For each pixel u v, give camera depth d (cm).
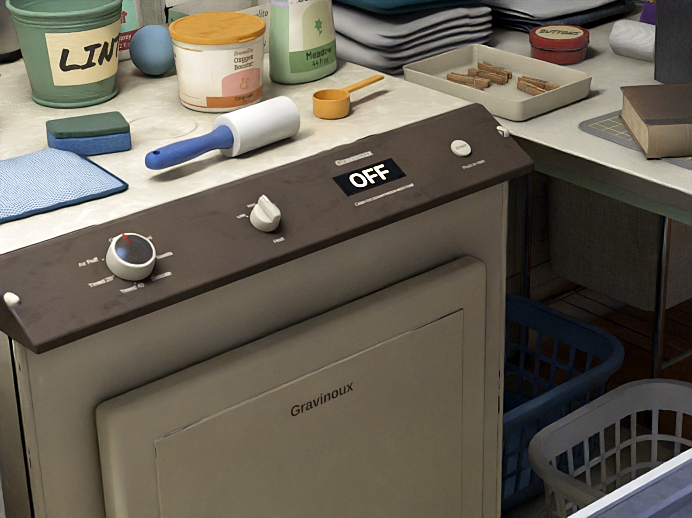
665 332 350.4
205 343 177.4
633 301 311.5
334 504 193.5
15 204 172.3
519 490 284.1
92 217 171.7
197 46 198.3
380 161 190.0
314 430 186.9
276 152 188.9
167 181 181.0
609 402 272.1
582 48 244.2
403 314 191.5
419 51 242.2
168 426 171.4
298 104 205.1
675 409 277.3
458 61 242.0
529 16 255.7
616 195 211.5
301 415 184.6
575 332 301.5
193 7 225.8
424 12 245.0
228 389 175.7
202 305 175.3
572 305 335.2
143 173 183.6
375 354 190.0
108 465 169.4
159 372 174.1
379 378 191.8
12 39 222.9
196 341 176.4
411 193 188.1
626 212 305.4
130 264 163.9
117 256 164.1
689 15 225.4
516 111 219.1
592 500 244.7
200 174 182.8
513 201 328.0
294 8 208.5
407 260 195.7
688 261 310.0
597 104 226.7
